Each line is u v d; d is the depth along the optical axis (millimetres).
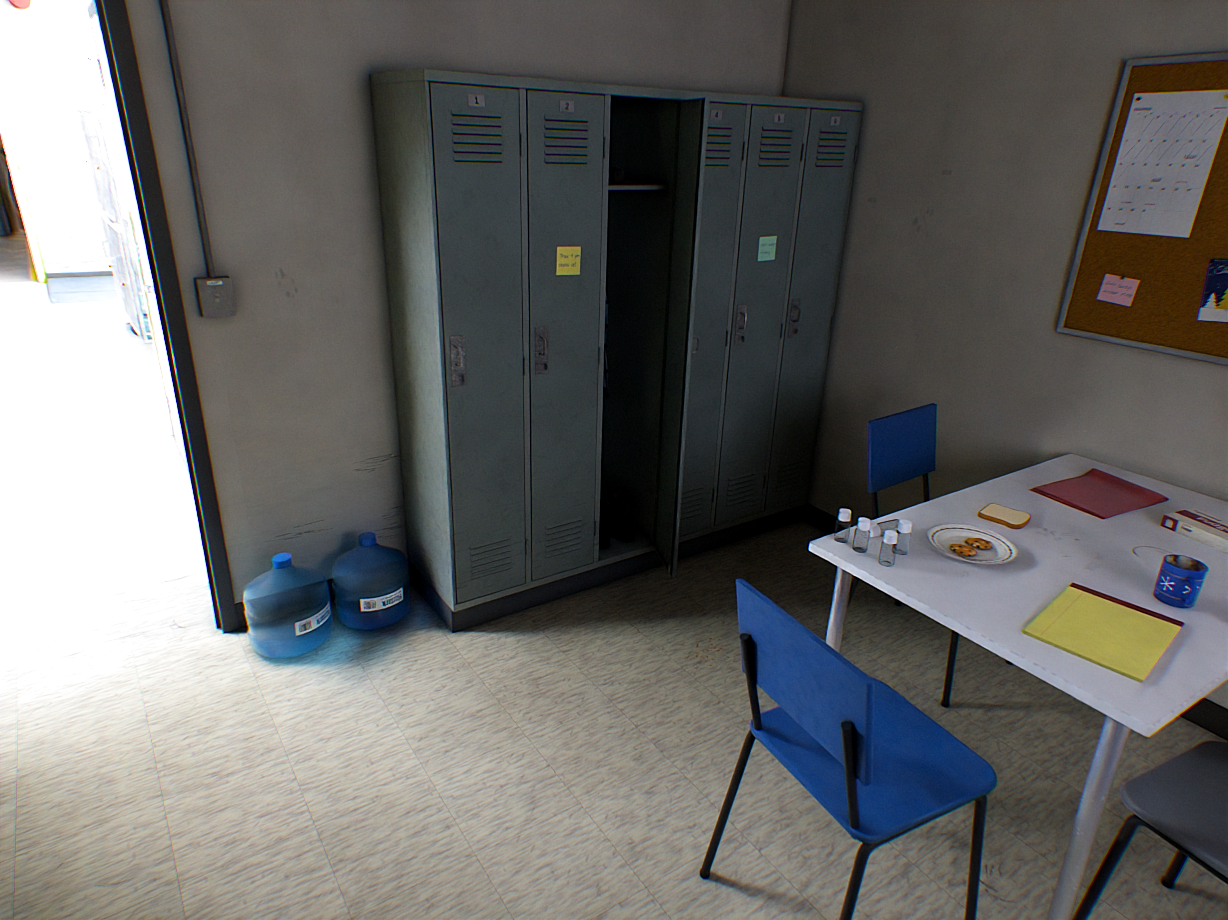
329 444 2839
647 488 3272
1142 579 1914
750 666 1696
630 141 2941
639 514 3359
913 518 2181
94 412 4921
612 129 3018
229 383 2588
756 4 3250
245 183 2432
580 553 3071
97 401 5112
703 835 2083
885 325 3244
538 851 2021
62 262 8623
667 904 1896
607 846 2041
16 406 4972
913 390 3192
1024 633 1677
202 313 2450
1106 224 2499
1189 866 2069
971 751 1755
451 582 2787
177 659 2698
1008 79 2679
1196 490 2447
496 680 2638
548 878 1950
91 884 1914
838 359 3476
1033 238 2701
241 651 2747
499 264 2487
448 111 2251
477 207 2388
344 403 2821
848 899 1567
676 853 2029
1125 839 1673
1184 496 2387
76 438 4516
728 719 2499
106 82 3670
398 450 2996
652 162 2858
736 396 3274
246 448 2684
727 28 3210
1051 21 2543
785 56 3417
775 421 3460
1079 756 2414
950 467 3118
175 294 2413
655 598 3140
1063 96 2551
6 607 2960
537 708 2516
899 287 3158
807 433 3610
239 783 2203
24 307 7482
